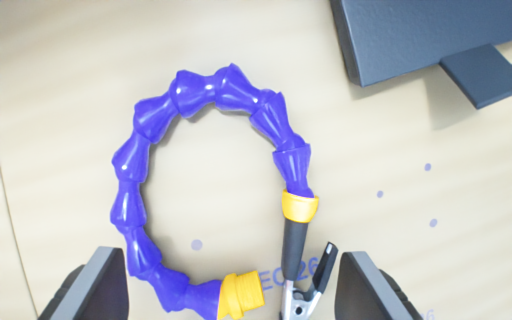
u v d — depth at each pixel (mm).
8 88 125
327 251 134
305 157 121
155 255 123
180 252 135
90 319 63
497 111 140
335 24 132
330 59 133
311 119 134
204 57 130
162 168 132
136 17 127
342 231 139
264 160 135
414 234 141
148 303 136
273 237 137
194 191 134
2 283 131
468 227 143
